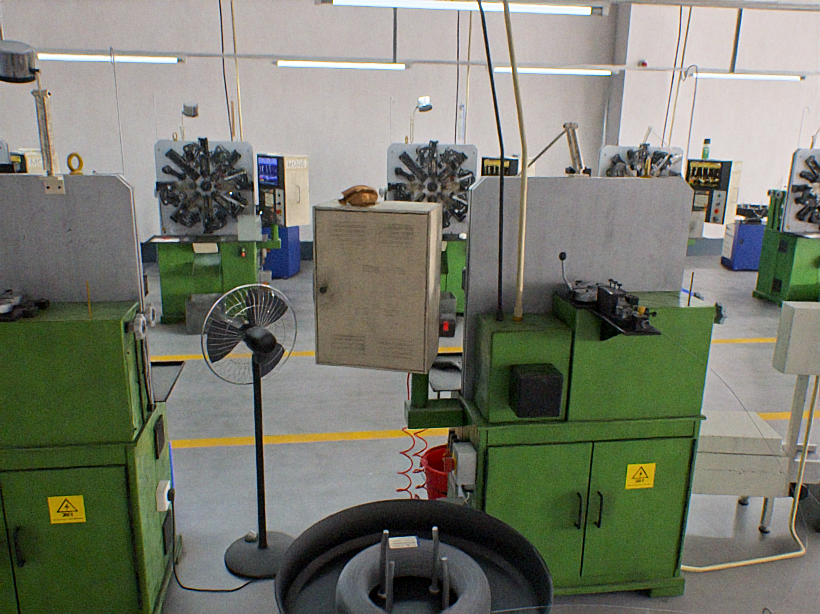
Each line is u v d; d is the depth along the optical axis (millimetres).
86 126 8434
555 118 9217
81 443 2263
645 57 8754
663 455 2571
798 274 7083
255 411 2781
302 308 6879
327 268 2518
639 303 2483
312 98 8718
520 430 2472
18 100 8254
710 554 3021
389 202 2622
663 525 2655
